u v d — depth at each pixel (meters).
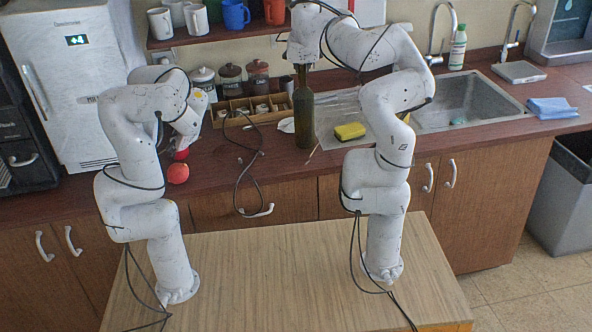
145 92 0.995
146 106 0.994
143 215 1.101
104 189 1.033
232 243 1.431
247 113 1.827
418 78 0.957
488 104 2.009
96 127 1.472
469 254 2.053
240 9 1.637
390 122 0.932
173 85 1.023
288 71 2.034
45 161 1.487
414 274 1.293
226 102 1.872
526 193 1.891
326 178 1.623
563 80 1.977
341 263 1.340
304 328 1.172
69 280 1.654
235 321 1.200
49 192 1.536
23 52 1.295
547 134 1.685
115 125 0.978
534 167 1.810
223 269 1.347
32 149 1.455
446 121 2.095
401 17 1.995
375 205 1.132
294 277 1.308
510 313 2.062
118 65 1.371
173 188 1.516
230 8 1.619
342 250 1.382
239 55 1.945
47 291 1.663
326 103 1.954
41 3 1.305
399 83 0.947
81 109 1.427
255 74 1.962
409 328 1.166
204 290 1.288
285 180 1.558
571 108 1.732
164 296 1.235
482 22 2.090
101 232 1.557
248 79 1.932
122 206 1.077
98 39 1.316
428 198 1.789
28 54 1.301
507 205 1.910
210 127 1.822
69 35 1.293
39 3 1.307
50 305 1.707
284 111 1.829
